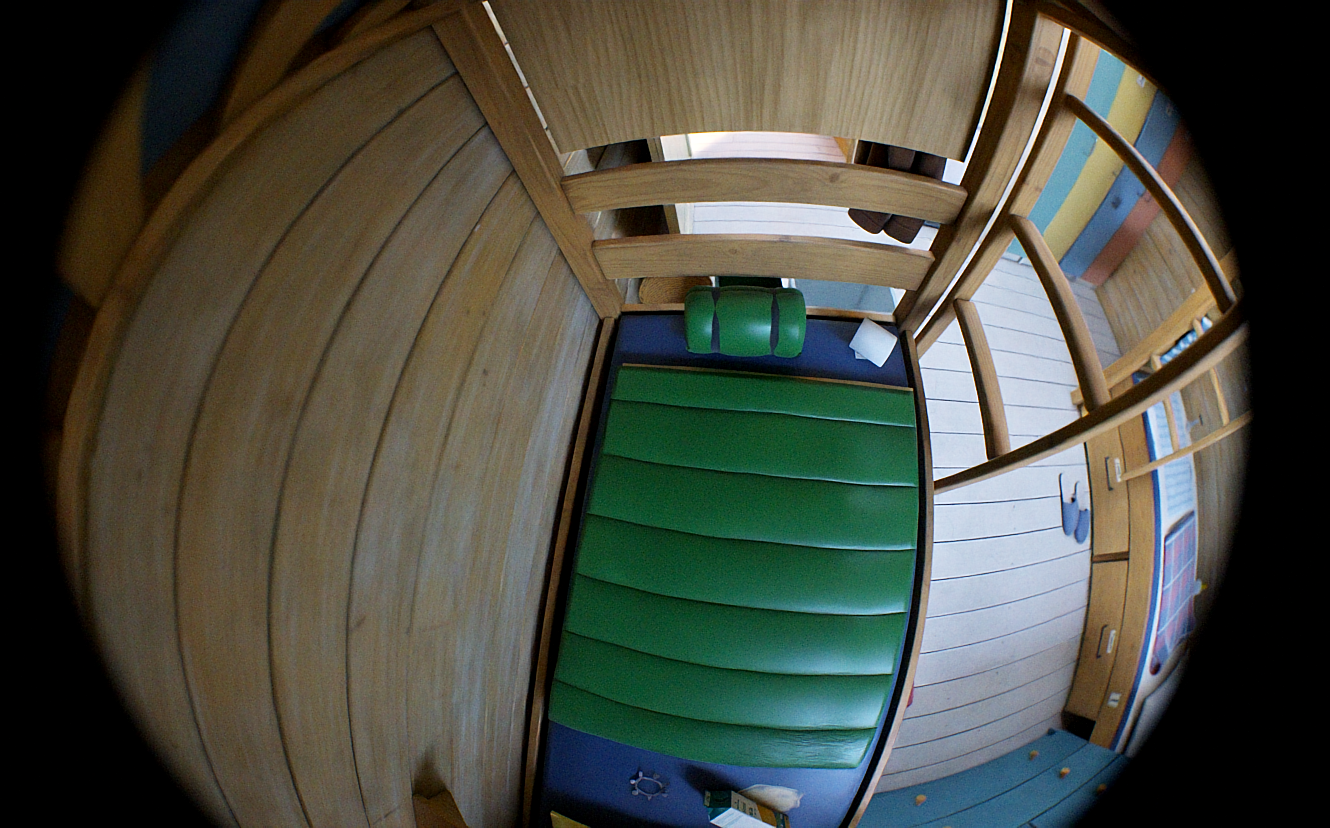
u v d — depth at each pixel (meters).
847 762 0.355
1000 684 0.478
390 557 0.347
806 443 0.677
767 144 1.831
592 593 0.648
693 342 0.743
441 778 0.291
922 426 0.653
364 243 0.293
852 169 0.432
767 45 0.302
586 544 0.694
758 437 0.708
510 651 0.589
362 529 0.310
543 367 0.734
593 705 0.542
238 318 0.159
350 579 0.283
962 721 0.478
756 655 0.530
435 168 0.367
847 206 0.504
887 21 0.193
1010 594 0.630
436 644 0.396
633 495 0.719
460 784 0.324
